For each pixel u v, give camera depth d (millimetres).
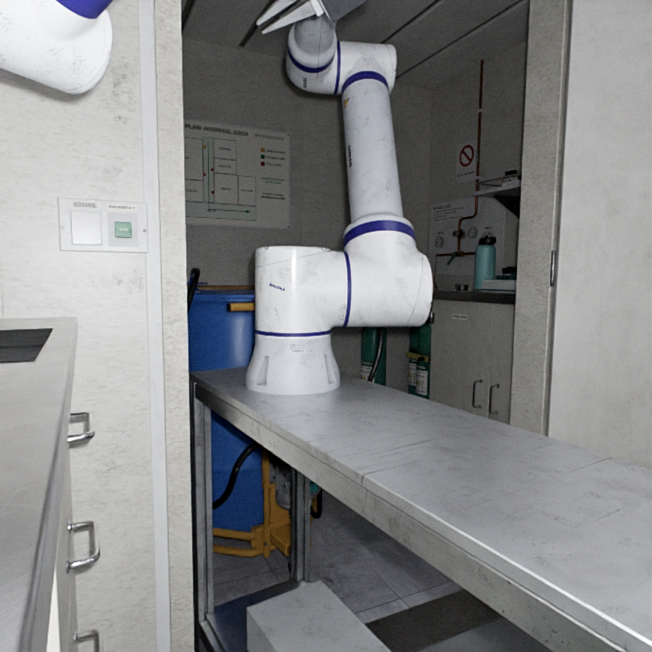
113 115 879
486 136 2664
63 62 476
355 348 2999
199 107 2466
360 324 1017
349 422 776
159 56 892
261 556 1718
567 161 1299
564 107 1320
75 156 860
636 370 1306
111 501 942
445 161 2970
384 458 625
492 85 2612
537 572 388
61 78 493
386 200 1061
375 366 1714
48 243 855
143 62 889
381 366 2898
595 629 345
